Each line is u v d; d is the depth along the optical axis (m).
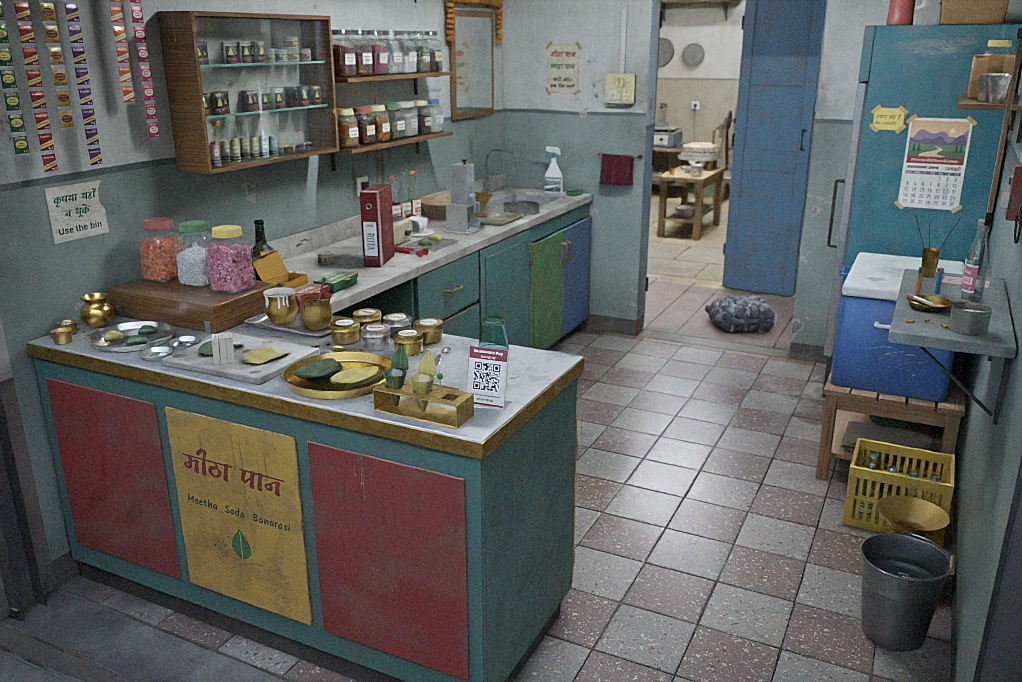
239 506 2.391
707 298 6.018
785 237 5.921
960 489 3.125
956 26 3.504
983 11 3.475
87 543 2.784
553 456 2.394
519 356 2.465
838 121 4.393
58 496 2.805
